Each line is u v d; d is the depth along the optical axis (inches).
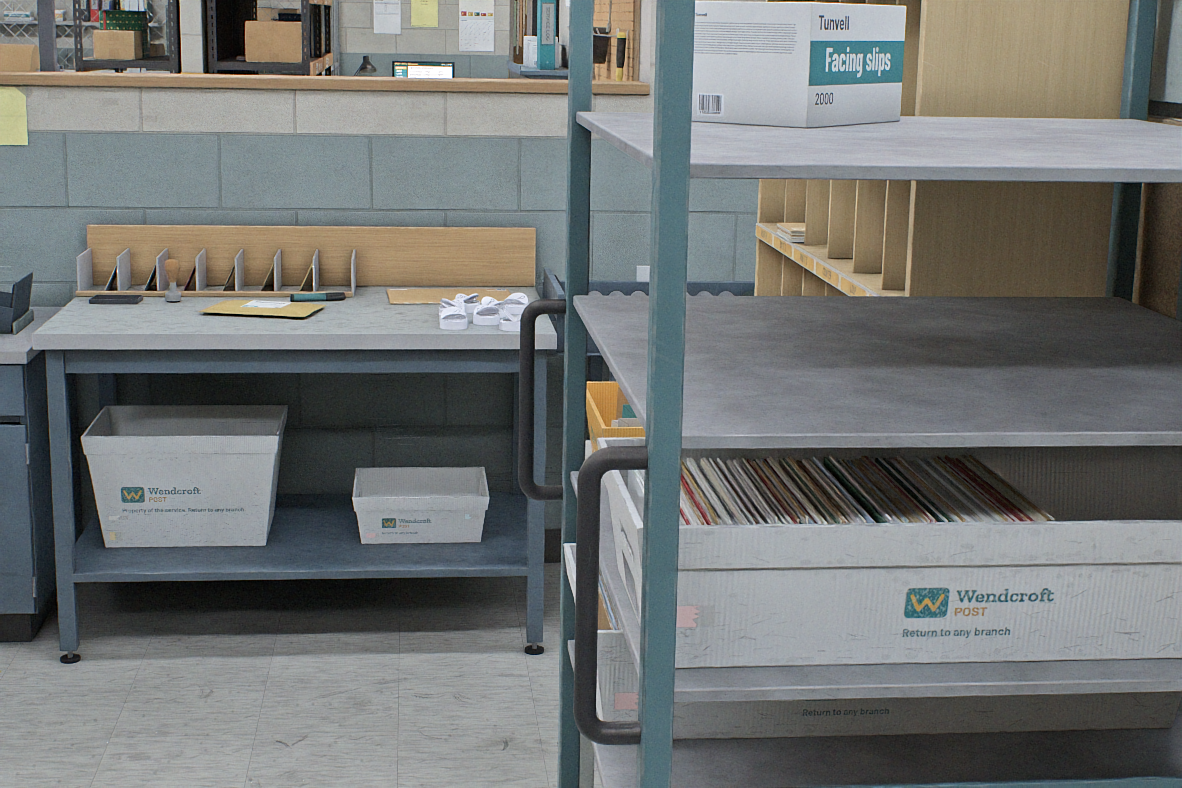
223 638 171.13
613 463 51.38
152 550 169.53
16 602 165.37
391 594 185.06
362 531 172.49
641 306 75.30
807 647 55.89
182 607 179.77
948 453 66.34
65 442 159.39
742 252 191.71
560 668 81.85
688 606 54.94
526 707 155.54
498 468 194.05
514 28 416.77
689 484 60.83
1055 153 56.79
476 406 192.29
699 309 74.82
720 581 54.77
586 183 76.99
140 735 147.92
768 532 54.18
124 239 182.89
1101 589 56.25
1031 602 56.15
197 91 182.07
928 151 56.58
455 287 186.91
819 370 62.24
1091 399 58.29
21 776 139.61
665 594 52.25
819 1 103.36
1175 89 77.88
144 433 179.76
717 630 55.35
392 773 141.50
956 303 77.77
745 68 68.45
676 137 49.37
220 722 150.95
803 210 112.00
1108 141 63.27
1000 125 72.02
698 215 190.32
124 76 180.54
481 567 166.30
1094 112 81.69
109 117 181.71
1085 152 57.51
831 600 55.40
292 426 190.64
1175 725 72.74
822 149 56.54
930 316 74.19
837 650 56.04
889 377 61.26
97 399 187.81
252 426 180.85
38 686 158.14
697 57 69.69
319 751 145.43
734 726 70.30
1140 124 74.81
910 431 53.21
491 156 186.65
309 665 164.51
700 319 72.33
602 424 103.66
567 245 77.58
